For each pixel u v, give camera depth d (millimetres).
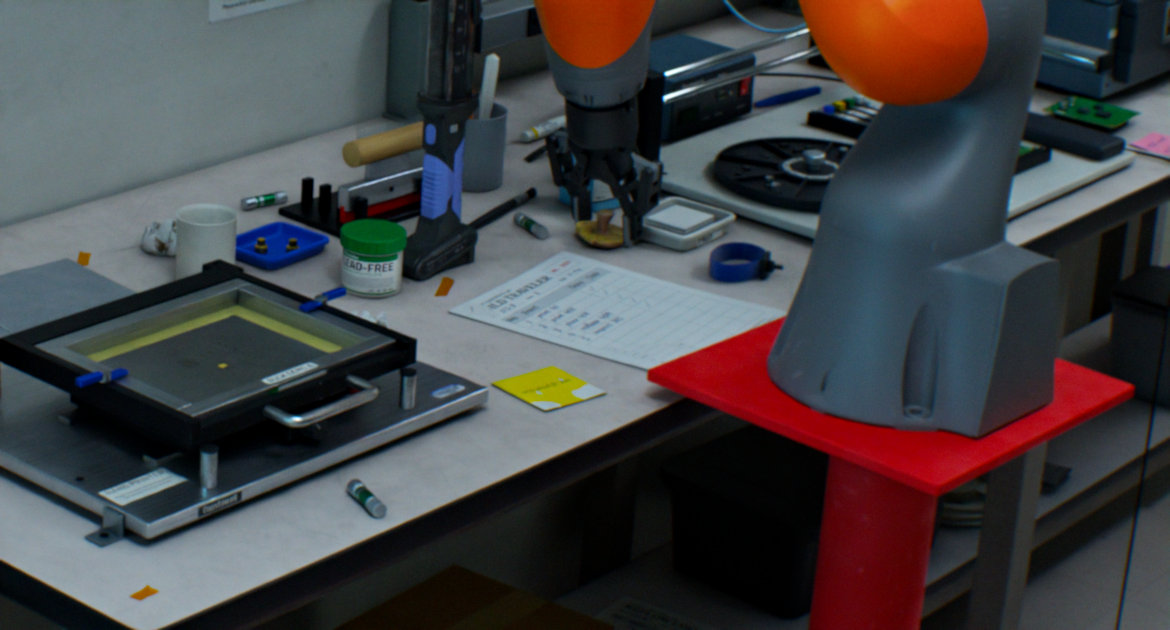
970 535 3938
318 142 3299
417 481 2443
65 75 3024
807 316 2549
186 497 2347
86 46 3034
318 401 2513
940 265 2471
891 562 2606
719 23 3822
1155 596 4190
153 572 2270
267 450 2438
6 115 2978
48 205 3055
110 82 3074
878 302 2489
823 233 2541
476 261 2948
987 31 2399
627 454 2694
